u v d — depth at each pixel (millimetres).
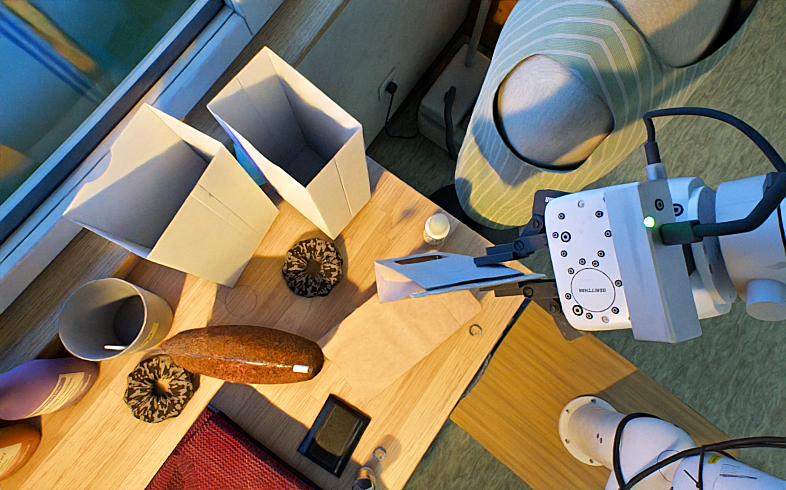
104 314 918
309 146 1016
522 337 1142
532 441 1101
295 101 811
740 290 325
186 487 815
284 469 848
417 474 1749
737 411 1809
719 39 692
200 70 869
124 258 899
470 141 899
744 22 601
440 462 1757
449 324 877
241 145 752
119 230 756
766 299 305
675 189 349
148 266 969
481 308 878
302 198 762
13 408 778
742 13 645
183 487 816
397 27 1425
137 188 746
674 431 821
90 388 921
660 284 301
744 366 1838
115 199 714
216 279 869
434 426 922
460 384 936
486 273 429
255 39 983
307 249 950
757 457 1783
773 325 1867
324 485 901
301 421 920
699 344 1849
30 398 788
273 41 983
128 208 750
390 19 1347
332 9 998
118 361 936
